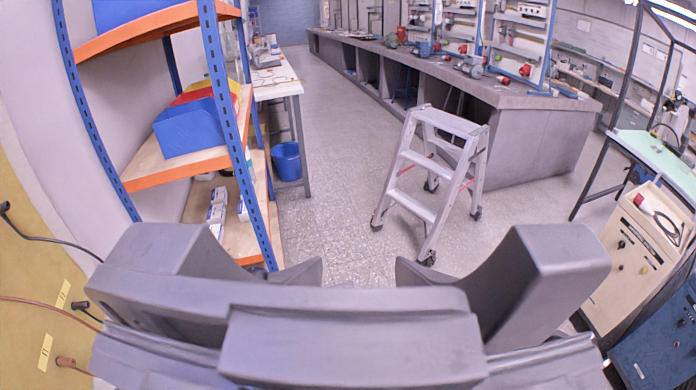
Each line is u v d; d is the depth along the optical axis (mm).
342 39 4484
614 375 829
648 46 1930
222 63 554
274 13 9619
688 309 422
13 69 203
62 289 229
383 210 1715
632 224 739
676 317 479
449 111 2749
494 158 1869
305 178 1974
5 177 144
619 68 2589
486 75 1962
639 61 2232
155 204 920
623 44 2406
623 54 2494
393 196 1607
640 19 686
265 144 2482
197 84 1041
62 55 356
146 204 845
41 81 302
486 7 5298
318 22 10401
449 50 2501
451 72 1932
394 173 1591
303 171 1931
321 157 2573
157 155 754
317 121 3284
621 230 801
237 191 1301
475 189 1614
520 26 1531
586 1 3962
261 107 3369
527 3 1365
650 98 2275
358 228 1826
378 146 2715
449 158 2388
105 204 587
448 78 1979
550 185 2166
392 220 1875
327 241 1744
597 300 948
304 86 4680
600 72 3102
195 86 1044
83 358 227
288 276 92
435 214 1474
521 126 1738
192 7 445
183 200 1231
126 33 416
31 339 145
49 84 333
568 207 1913
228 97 612
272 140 2924
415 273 101
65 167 420
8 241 143
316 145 2772
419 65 2342
